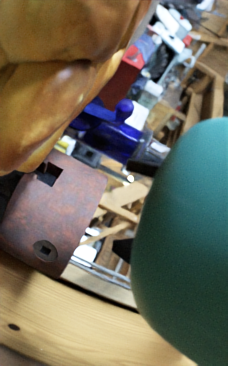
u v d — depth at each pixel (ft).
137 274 0.190
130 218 11.995
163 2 9.019
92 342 0.909
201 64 21.278
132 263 0.201
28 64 0.224
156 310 0.169
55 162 0.555
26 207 0.488
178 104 23.706
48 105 0.243
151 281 0.171
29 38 0.169
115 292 0.958
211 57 20.574
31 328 0.853
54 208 0.500
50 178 0.571
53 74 0.234
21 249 0.513
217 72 21.734
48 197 0.502
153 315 0.176
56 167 0.554
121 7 0.175
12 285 0.911
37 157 0.336
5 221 0.487
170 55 12.099
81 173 0.571
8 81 0.219
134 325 1.003
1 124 0.233
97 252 21.479
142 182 13.605
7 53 0.195
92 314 0.972
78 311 0.959
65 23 0.165
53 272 0.538
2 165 0.275
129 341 0.959
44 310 0.911
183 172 0.168
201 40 19.430
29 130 0.245
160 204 0.176
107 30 0.194
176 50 10.361
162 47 10.524
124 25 0.204
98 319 0.969
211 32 17.698
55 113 0.256
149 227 0.181
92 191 0.547
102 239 22.154
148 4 0.264
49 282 0.975
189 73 22.983
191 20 17.842
